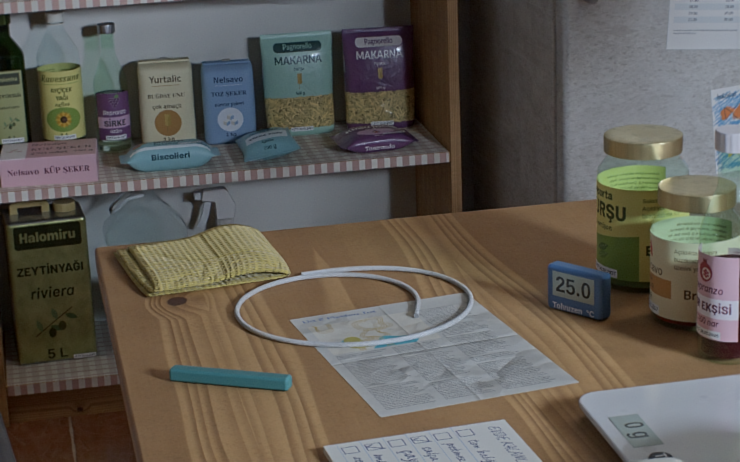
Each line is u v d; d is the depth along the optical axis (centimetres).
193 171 342.3
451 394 155.5
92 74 362.0
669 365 159.9
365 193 380.5
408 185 382.0
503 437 145.3
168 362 164.9
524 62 329.7
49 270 349.8
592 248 191.3
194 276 184.1
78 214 349.4
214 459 144.8
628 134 176.9
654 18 307.6
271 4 365.4
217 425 151.1
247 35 366.2
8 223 346.0
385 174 380.3
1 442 239.5
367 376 160.0
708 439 140.5
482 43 357.6
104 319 376.8
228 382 158.6
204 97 357.8
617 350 163.7
